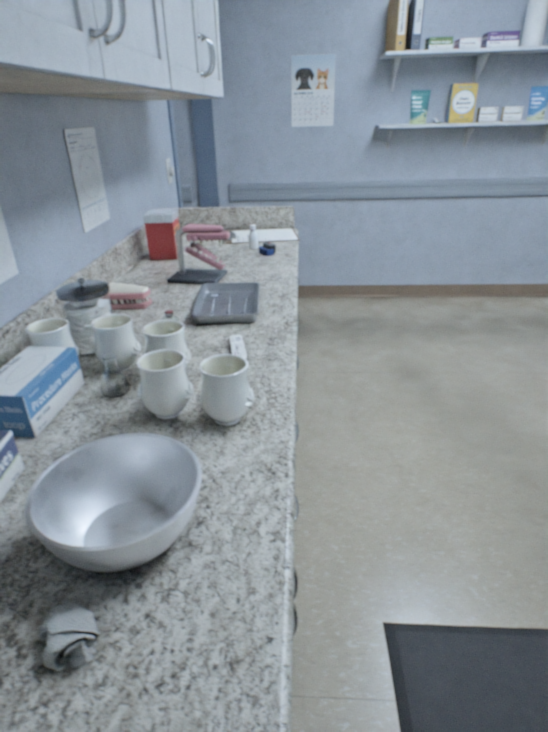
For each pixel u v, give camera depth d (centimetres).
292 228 228.0
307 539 178.8
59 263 129.6
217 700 45.9
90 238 148.8
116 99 169.4
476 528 181.3
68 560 53.9
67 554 52.8
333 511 190.9
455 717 124.6
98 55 76.0
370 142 352.9
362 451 223.7
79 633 49.9
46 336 97.8
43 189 121.5
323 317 368.8
